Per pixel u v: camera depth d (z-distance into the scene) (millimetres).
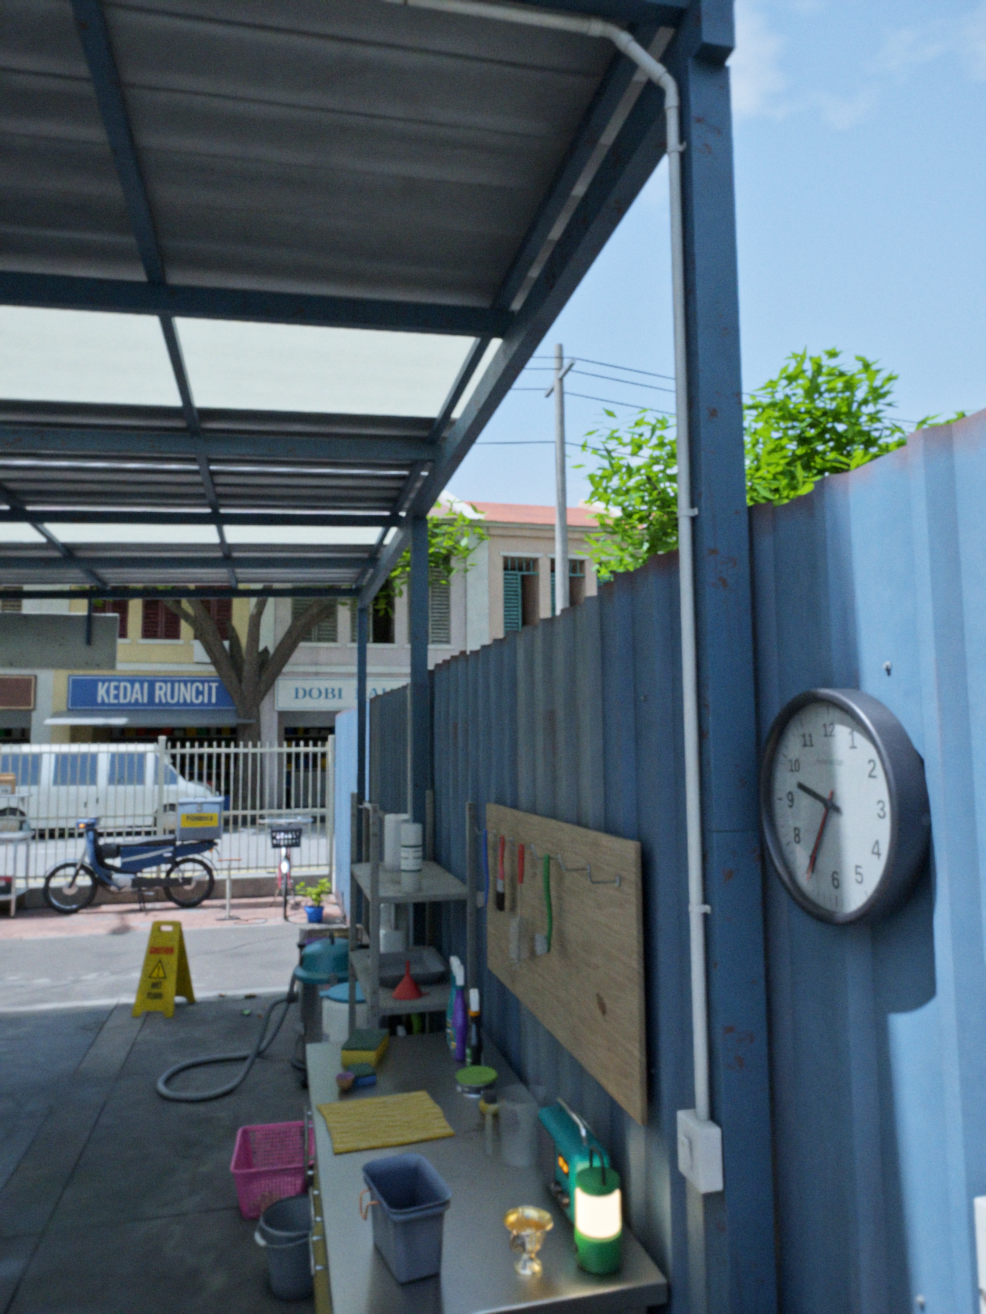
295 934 8592
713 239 1392
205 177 1983
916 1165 1050
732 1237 1242
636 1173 1817
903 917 1078
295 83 1712
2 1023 5898
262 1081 4837
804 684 1288
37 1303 2922
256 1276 3060
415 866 3193
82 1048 5394
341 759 9958
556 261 2105
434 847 4231
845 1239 1177
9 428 3315
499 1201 1901
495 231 2251
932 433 1020
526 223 2222
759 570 1381
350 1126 2273
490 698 3178
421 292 2541
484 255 2361
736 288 1393
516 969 2633
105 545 5432
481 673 3217
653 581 1756
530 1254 1650
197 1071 4995
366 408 3402
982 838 960
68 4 1538
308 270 2397
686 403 1384
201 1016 6011
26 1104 4554
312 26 1578
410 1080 2590
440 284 2501
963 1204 947
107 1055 5267
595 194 1849
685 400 1383
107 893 10306
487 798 3164
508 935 2728
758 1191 1258
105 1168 3854
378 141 1889
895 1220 1084
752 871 1303
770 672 1360
